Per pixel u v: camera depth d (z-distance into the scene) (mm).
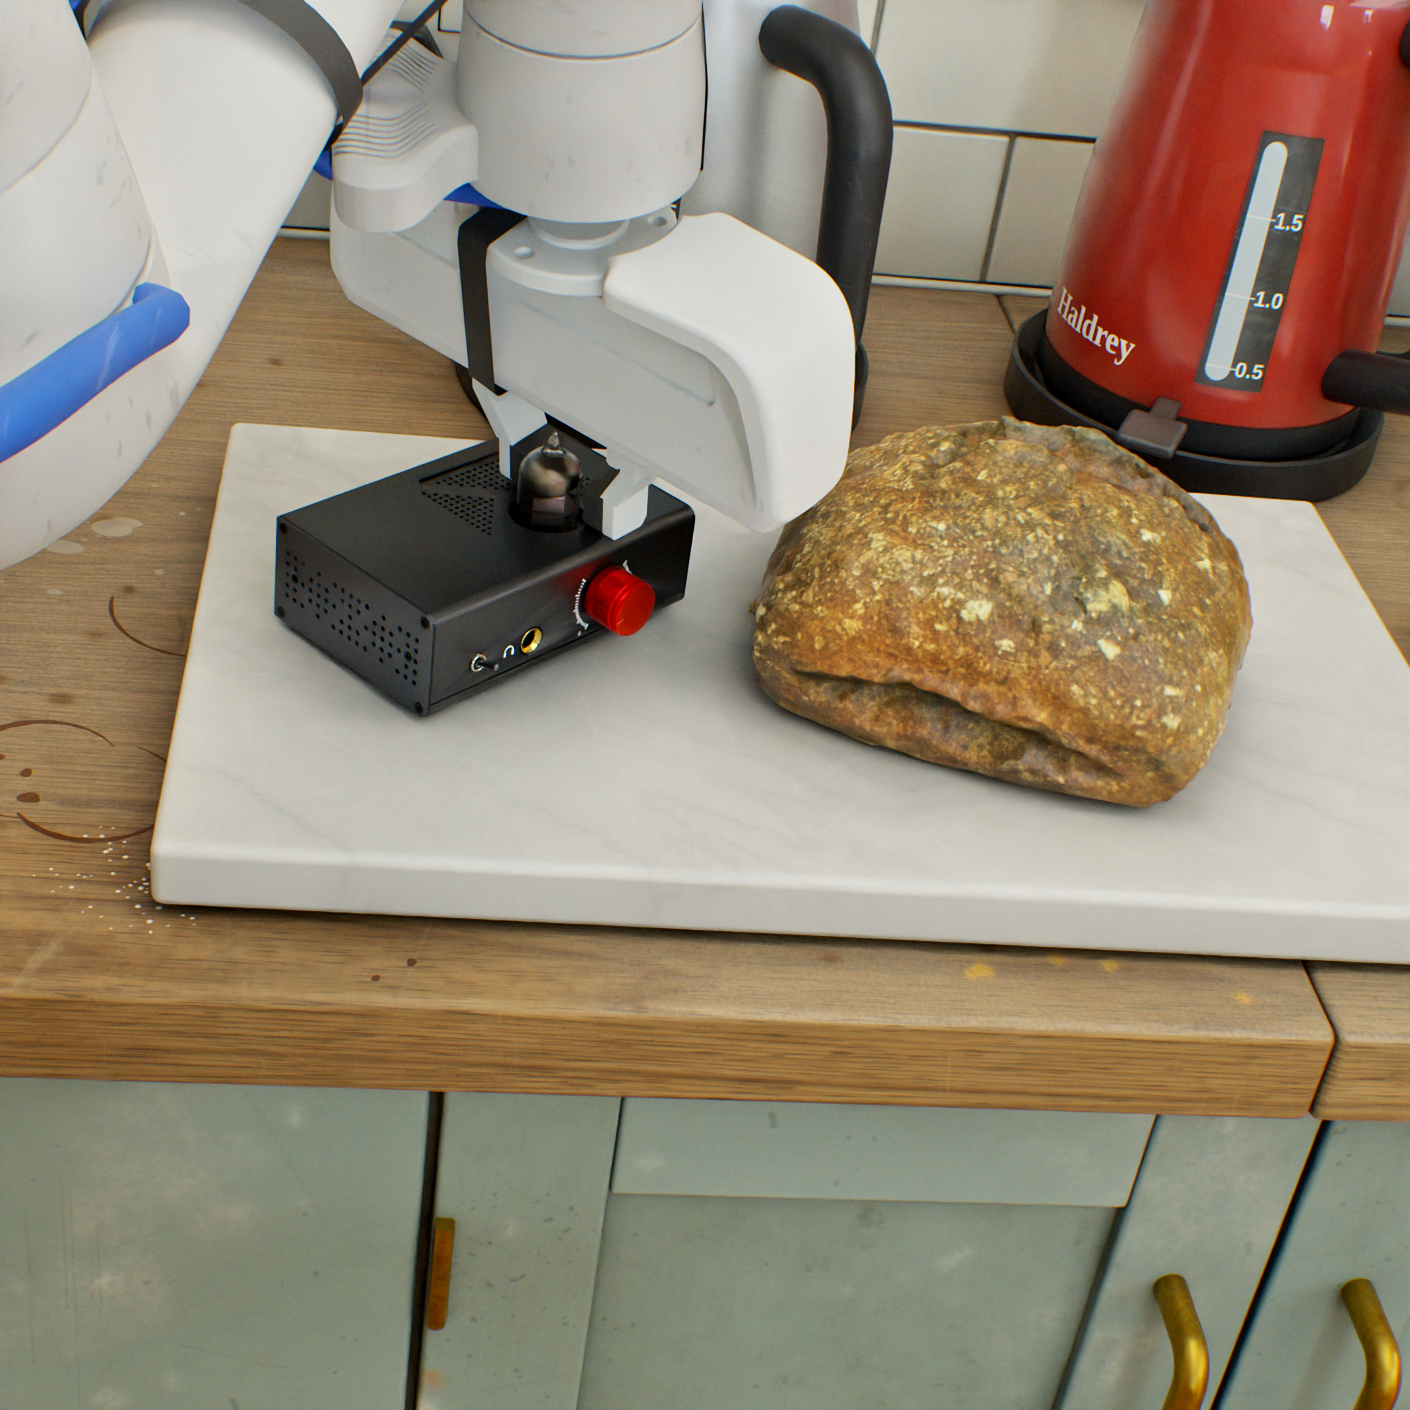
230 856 689
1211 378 984
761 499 701
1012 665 734
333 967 690
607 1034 695
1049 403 1025
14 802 737
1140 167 969
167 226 424
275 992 679
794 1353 832
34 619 825
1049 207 1152
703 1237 793
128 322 340
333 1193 756
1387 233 970
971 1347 837
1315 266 958
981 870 723
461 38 671
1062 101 1120
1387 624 938
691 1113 748
